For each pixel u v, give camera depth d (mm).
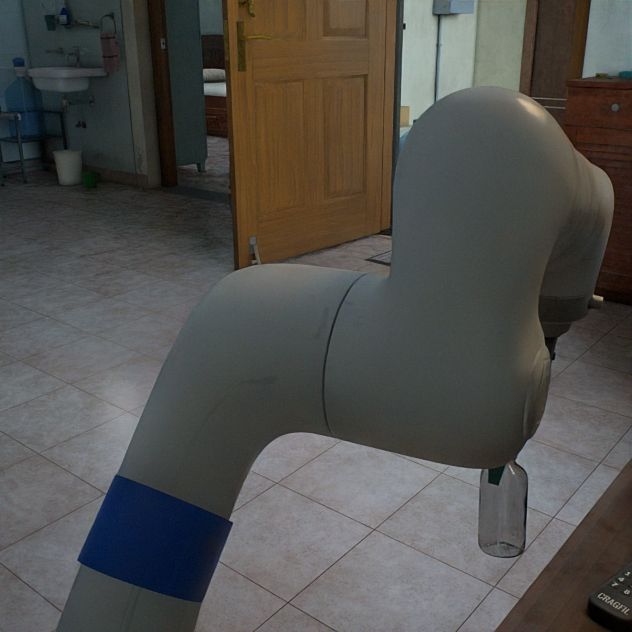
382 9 3785
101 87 5447
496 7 5714
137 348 2745
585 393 2388
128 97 5288
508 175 295
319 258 3793
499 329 298
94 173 5475
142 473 327
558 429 2177
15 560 1657
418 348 306
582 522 873
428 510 1818
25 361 2645
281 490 1900
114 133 5502
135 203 5004
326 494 1882
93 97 5539
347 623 1476
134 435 340
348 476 1957
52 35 5642
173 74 5619
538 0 5549
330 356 322
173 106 5686
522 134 299
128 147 5445
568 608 745
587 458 2031
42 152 6176
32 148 6111
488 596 1543
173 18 5507
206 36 8489
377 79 3888
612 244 3051
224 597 1545
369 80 3848
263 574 1609
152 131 5354
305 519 1788
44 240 4148
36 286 3411
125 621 311
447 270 300
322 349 324
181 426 334
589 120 2967
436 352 303
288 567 1629
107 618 308
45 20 5473
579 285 521
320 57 3573
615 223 3020
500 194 295
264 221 3585
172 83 5631
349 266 3664
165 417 334
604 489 1895
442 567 1626
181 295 3284
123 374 2541
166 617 325
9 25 5742
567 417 2243
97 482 1939
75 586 317
